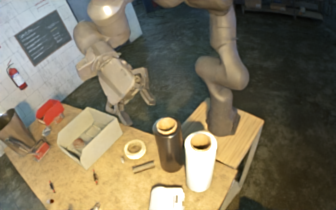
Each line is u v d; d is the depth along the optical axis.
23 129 1.346
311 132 0.903
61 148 1.161
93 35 0.513
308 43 1.299
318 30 1.211
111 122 1.006
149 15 5.079
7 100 3.116
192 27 3.301
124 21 0.463
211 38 0.555
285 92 1.299
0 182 2.842
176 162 0.709
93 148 1.005
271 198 0.935
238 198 1.122
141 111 2.391
